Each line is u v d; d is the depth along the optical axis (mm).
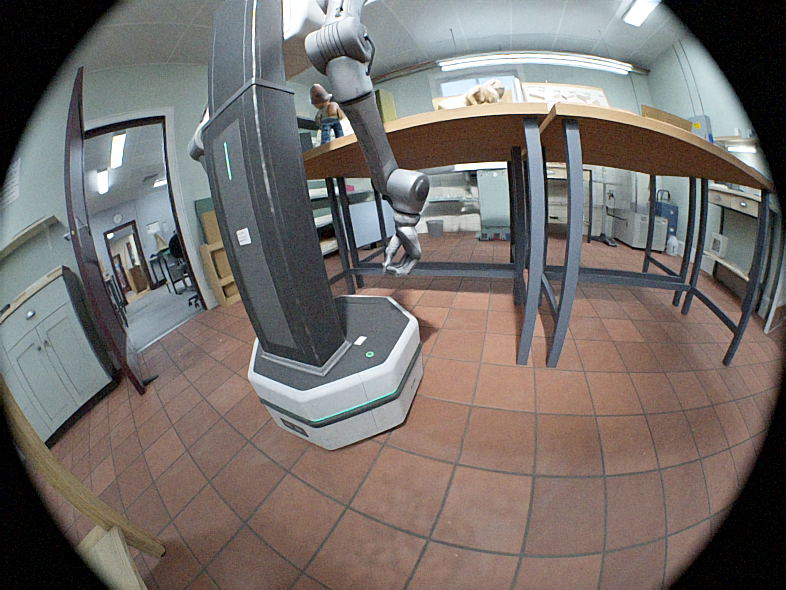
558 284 1285
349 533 349
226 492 416
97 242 2666
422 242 2908
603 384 554
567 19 717
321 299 512
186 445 545
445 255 2212
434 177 3123
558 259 1705
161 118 1047
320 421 492
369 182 3585
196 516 314
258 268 447
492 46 1706
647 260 1054
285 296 451
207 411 716
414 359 665
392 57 2117
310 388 479
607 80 1248
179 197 1464
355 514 395
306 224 453
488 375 756
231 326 1454
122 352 713
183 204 1514
